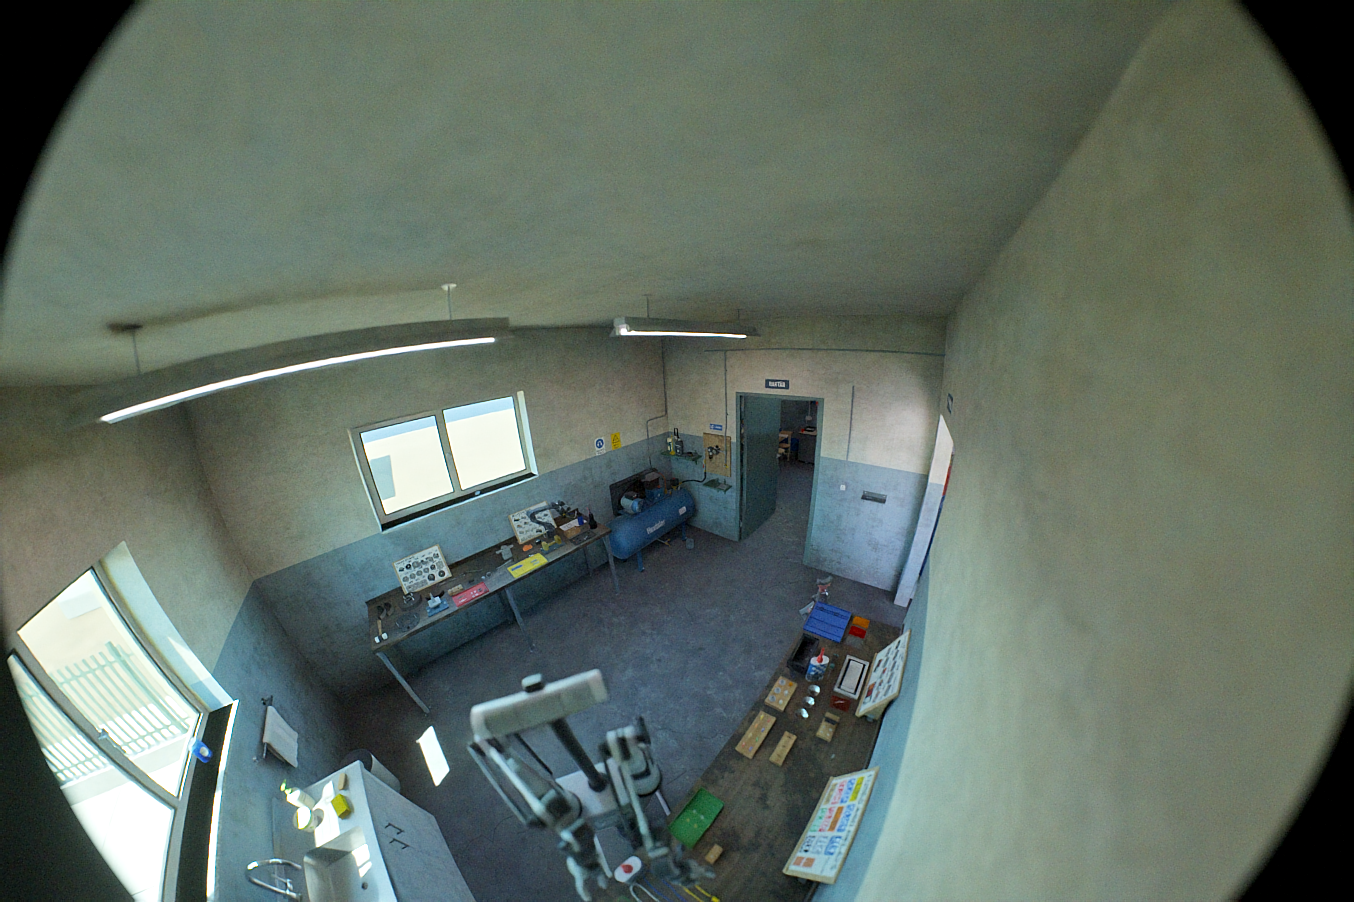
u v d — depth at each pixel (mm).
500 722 559
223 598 737
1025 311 514
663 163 453
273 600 1208
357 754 1047
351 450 1725
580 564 3720
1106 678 132
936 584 1145
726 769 1052
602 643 2753
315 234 343
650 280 1397
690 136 376
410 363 2005
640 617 3100
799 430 7779
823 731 1155
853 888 341
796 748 1110
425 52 134
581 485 3593
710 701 2146
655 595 3428
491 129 286
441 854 769
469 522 2589
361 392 1736
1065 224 278
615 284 1417
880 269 1104
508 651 2557
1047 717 190
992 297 794
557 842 1079
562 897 771
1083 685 159
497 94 227
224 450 955
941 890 147
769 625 2898
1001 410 700
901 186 462
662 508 4047
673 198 596
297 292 529
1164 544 113
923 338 2355
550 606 3218
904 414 2643
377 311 1007
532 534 3033
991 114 206
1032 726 208
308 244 360
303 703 1030
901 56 173
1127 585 149
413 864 545
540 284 1227
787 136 366
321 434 1530
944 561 1118
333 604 1601
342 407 1636
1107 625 160
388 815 683
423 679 2060
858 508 3166
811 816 799
